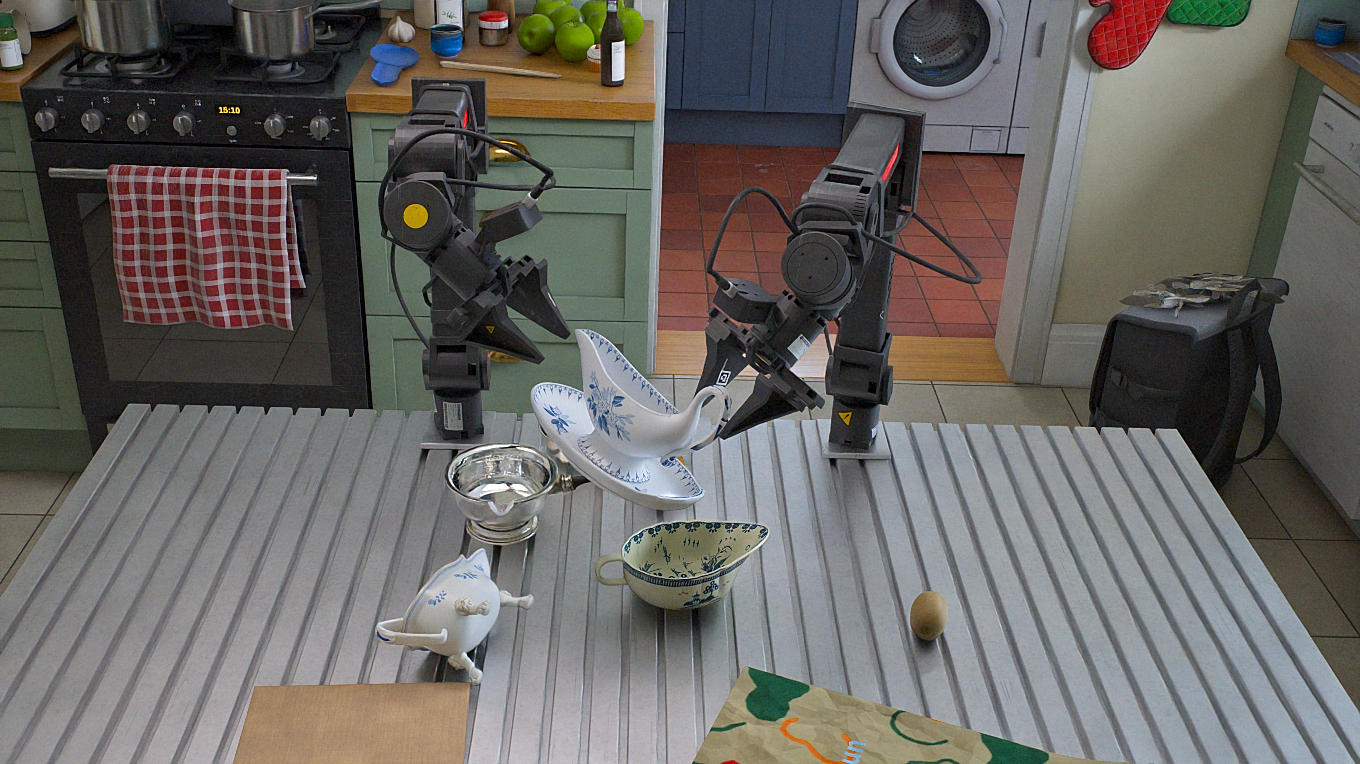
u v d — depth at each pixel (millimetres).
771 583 1570
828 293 1323
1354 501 2933
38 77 2668
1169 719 1398
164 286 2722
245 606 1519
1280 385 2981
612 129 2692
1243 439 3438
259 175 2632
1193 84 3290
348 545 1603
